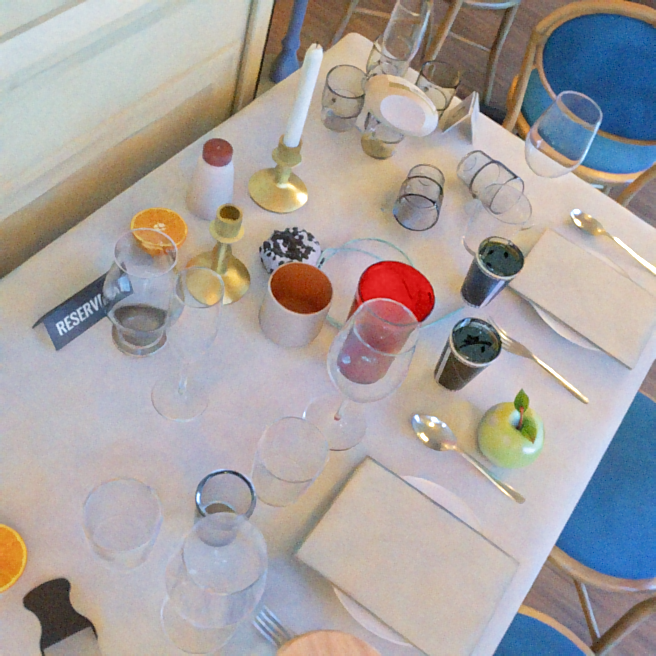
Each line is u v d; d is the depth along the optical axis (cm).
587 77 157.5
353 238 111.0
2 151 90.7
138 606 77.9
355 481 88.1
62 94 93.4
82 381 89.6
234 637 78.4
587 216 123.8
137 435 87.7
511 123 178.8
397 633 80.4
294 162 106.1
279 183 109.9
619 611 169.6
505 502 93.8
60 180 104.0
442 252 113.5
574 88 161.4
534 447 91.1
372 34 261.9
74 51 86.9
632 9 141.5
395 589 82.3
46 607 75.0
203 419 90.6
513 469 96.6
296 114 99.4
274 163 115.3
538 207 123.6
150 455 86.8
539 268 112.7
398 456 93.9
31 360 89.5
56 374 89.3
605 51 150.7
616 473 130.6
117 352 92.7
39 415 86.2
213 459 88.2
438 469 94.2
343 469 91.3
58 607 75.3
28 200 100.8
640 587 123.3
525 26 287.0
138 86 105.9
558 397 104.2
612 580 122.7
